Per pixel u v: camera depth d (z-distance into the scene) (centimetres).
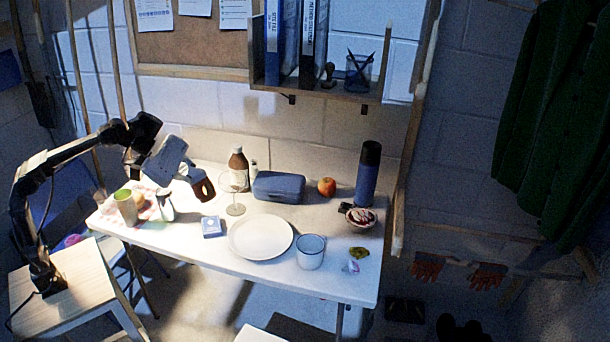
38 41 126.0
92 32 128.7
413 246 147.5
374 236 110.8
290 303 167.9
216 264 97.5
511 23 88.5
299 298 171.0
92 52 134.7
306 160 137.0
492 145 112.0
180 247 102.0
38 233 75.2
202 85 130.0
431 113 112.3
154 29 118.8
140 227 108.2
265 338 105.5
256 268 97.0
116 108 149.2
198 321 154.2
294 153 136.6
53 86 153.4
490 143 111.8
